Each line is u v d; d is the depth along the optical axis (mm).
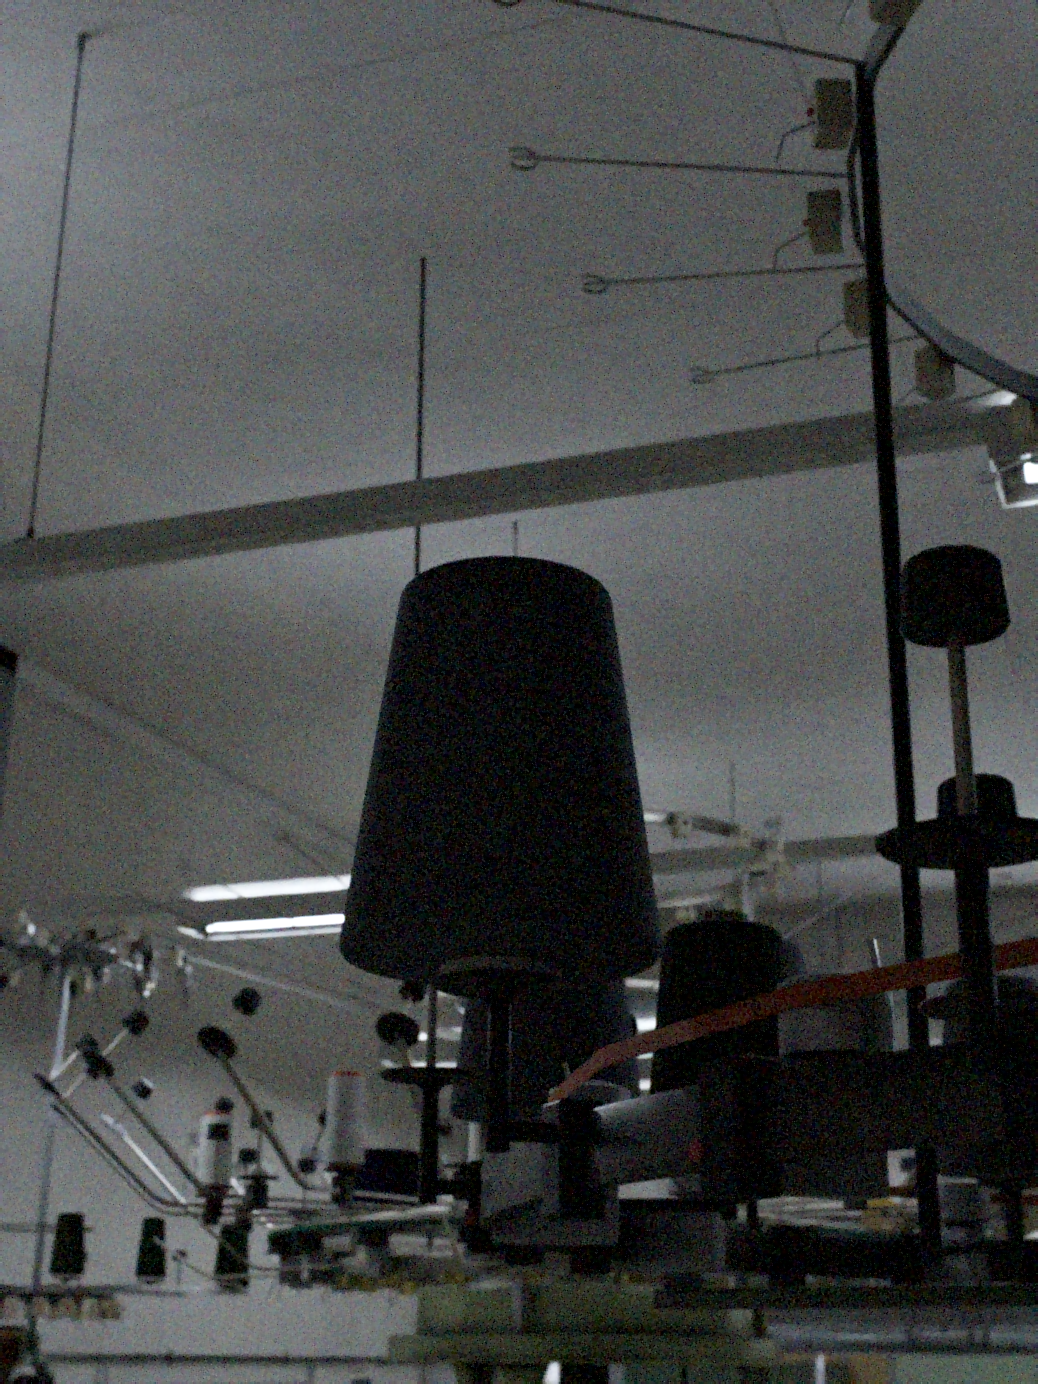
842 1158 957
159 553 3731
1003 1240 2009
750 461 3321
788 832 10583
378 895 1053
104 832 8818
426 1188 1421
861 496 6479
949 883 11659
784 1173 937
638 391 5796
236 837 10003
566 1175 1060
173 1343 8914
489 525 6738
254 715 8919
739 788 9784
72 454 6358
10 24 4230
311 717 8938
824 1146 871
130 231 5003
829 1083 876
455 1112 1787
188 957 4621
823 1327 6804
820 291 5244
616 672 1131
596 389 5787
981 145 4609
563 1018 1757
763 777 9596
